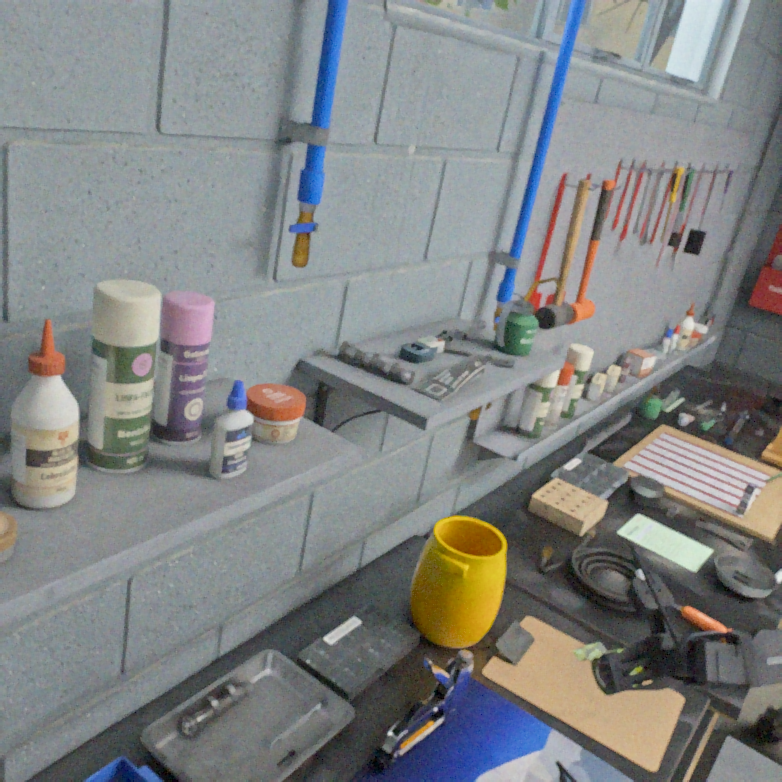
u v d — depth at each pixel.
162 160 0.901
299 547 1.472
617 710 1.433
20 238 0.798
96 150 0.830
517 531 1.989
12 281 0.809
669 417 2.942
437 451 1.798
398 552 1.773
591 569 1.878
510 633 1.549
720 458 2.612
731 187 2.988
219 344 1.090
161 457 0.888
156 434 0.920
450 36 1.252
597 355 2.424
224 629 1.366
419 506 1.838
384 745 1.214
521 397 2.037
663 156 2.228
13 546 0.701
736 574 1.965
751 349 4.014
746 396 3.345
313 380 1.302
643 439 2.698
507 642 1.527
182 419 0.908
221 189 0.988
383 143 1.216
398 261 1.374
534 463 2.388
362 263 1.290
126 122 0.847
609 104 1.845
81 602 1.062
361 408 1.459
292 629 1.477
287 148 1.060
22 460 0.734
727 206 3.048
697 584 1.915
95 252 0.875
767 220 3.848
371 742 1.267
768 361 3.979
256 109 0.986
